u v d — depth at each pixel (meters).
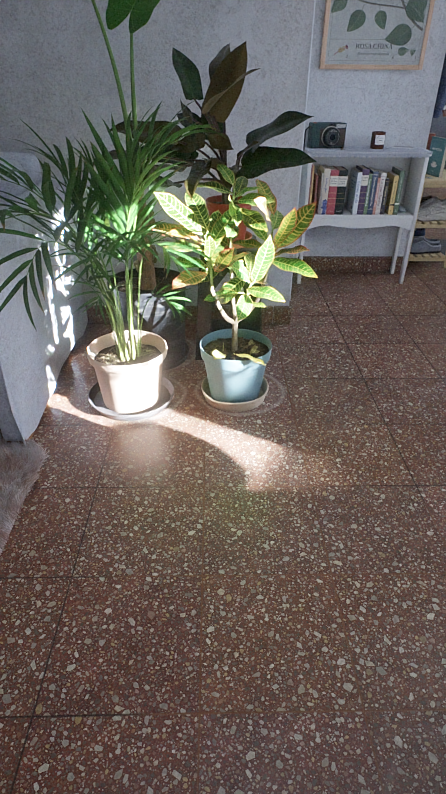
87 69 1.866
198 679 1.000
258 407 1.811
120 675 1.005
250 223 1.543
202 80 1.892
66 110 1.934
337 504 1.408
